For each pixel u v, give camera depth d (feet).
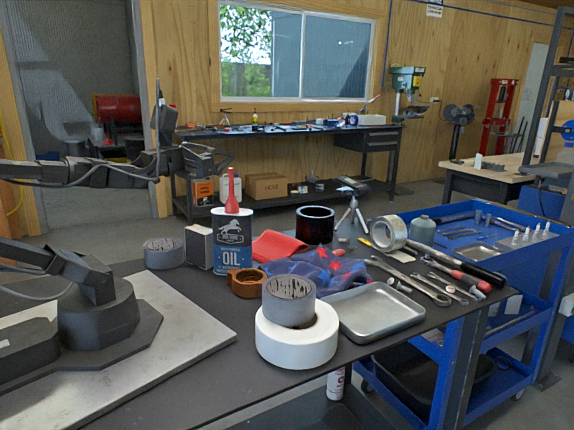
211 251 3.289
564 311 5.717
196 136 10.684
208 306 2.768
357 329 2.552
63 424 1.748
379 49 15.513
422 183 18.726
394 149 14.720
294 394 5.861
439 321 2.687
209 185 11.892
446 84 18.136
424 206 15.177
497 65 19.601
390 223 3.603
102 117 16.465
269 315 2.318
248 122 13.631
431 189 17.699
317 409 4.710
